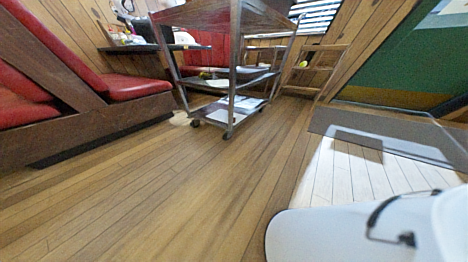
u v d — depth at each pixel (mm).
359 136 918
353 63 1184
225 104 1146
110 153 800
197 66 1929
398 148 801
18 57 461
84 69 606
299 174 647
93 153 802
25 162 612
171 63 632
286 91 1659
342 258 153
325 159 734
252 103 1160
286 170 670
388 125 1046
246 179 626
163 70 1878
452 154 750
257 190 575
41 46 485
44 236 439
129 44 896
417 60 1053
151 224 466
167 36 1213
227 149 819
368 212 172
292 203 525
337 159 733
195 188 587
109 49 1088
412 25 955
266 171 666
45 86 541
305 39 1248
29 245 419
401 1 848
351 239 157
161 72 1870
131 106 860
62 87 579
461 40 894
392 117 1178
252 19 459
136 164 718
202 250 404
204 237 432
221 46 1520
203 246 412
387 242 118
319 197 545
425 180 609
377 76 1246
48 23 982
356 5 954
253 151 800
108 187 597
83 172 674
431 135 918
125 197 555
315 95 1491
